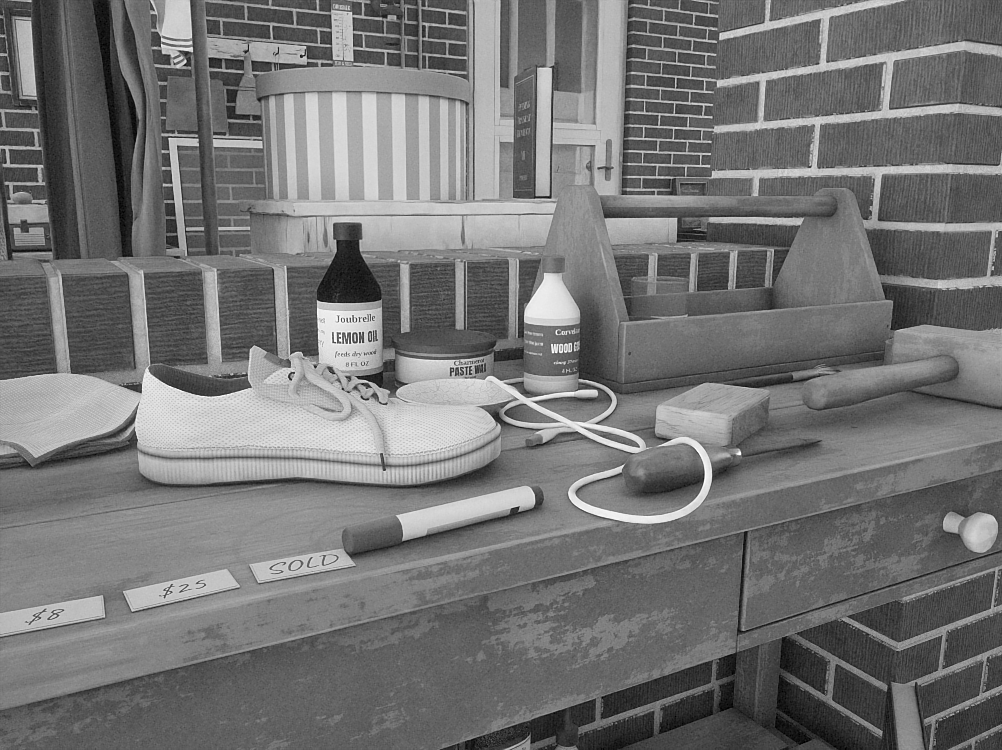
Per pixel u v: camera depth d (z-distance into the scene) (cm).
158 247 107.8
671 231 140.8
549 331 82.2
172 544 48.1
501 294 102.9
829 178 120.4
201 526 50.7
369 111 114.1
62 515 52.3
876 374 74.9
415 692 49.6
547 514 52.9
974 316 112.5
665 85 493.2
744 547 61.0
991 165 108.9
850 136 116.7
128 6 99.9
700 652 60.4
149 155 104.5
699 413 67.0
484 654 51.4
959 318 111.0
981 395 80.7
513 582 49.1
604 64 474.8
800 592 64.3
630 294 112.1
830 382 71.4
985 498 73.8
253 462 57.6
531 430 71.7
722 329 89.9
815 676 131.2
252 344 89.8
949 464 67.2
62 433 65.5
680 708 131.0
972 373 81.2
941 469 66.9
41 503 54.3
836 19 117.0
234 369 89.7
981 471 69.5
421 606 46.5
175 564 45.5
